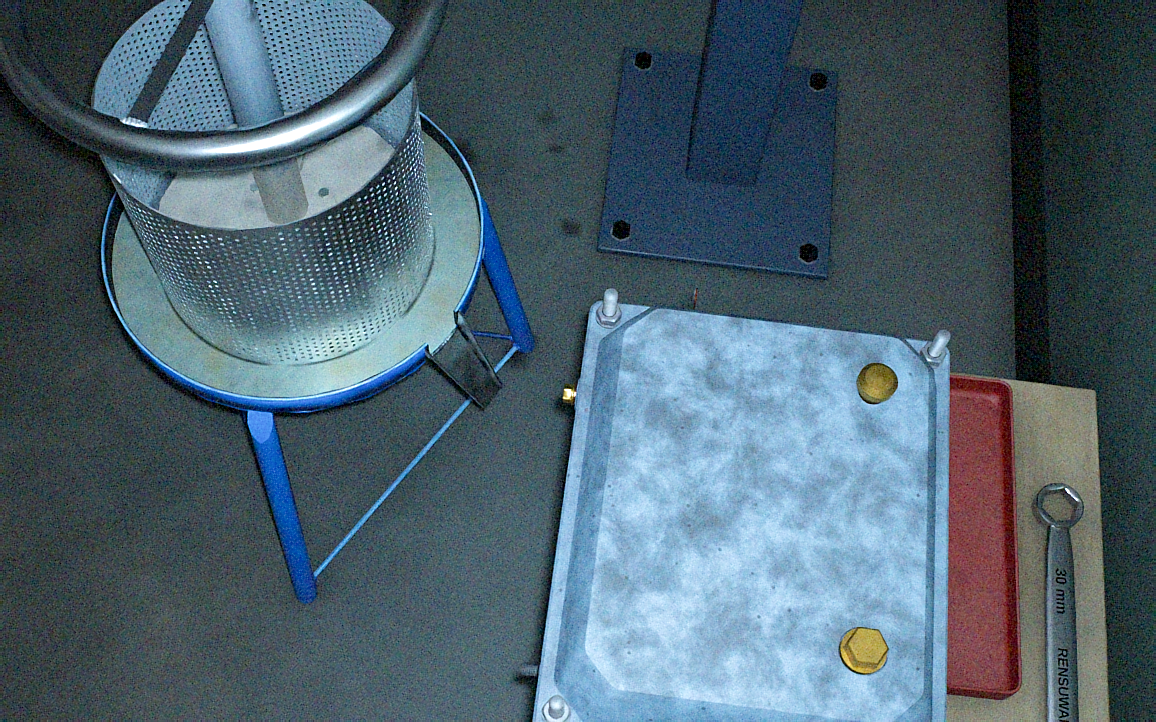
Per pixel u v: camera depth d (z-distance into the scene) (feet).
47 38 6.640
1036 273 5.820
